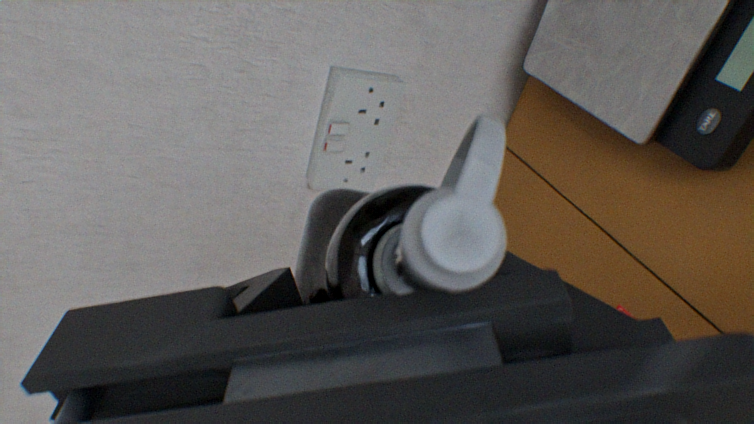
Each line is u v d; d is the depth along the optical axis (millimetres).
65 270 619
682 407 63
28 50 472
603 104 518
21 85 486
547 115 643
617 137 557
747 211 446
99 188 575
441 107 687
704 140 445
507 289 79
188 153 591
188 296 93
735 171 454
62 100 508
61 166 545
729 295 460
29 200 553
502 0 627
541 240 655
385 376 74
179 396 88
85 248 612
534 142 663
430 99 673
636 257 540
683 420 64
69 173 553
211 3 507
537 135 658
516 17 649
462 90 684
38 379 84
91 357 85
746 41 412
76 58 491
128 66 512
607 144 568
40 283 617
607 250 570
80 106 517
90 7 470
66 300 644
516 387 65
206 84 552
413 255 56
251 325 84
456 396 66
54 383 84
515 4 637
